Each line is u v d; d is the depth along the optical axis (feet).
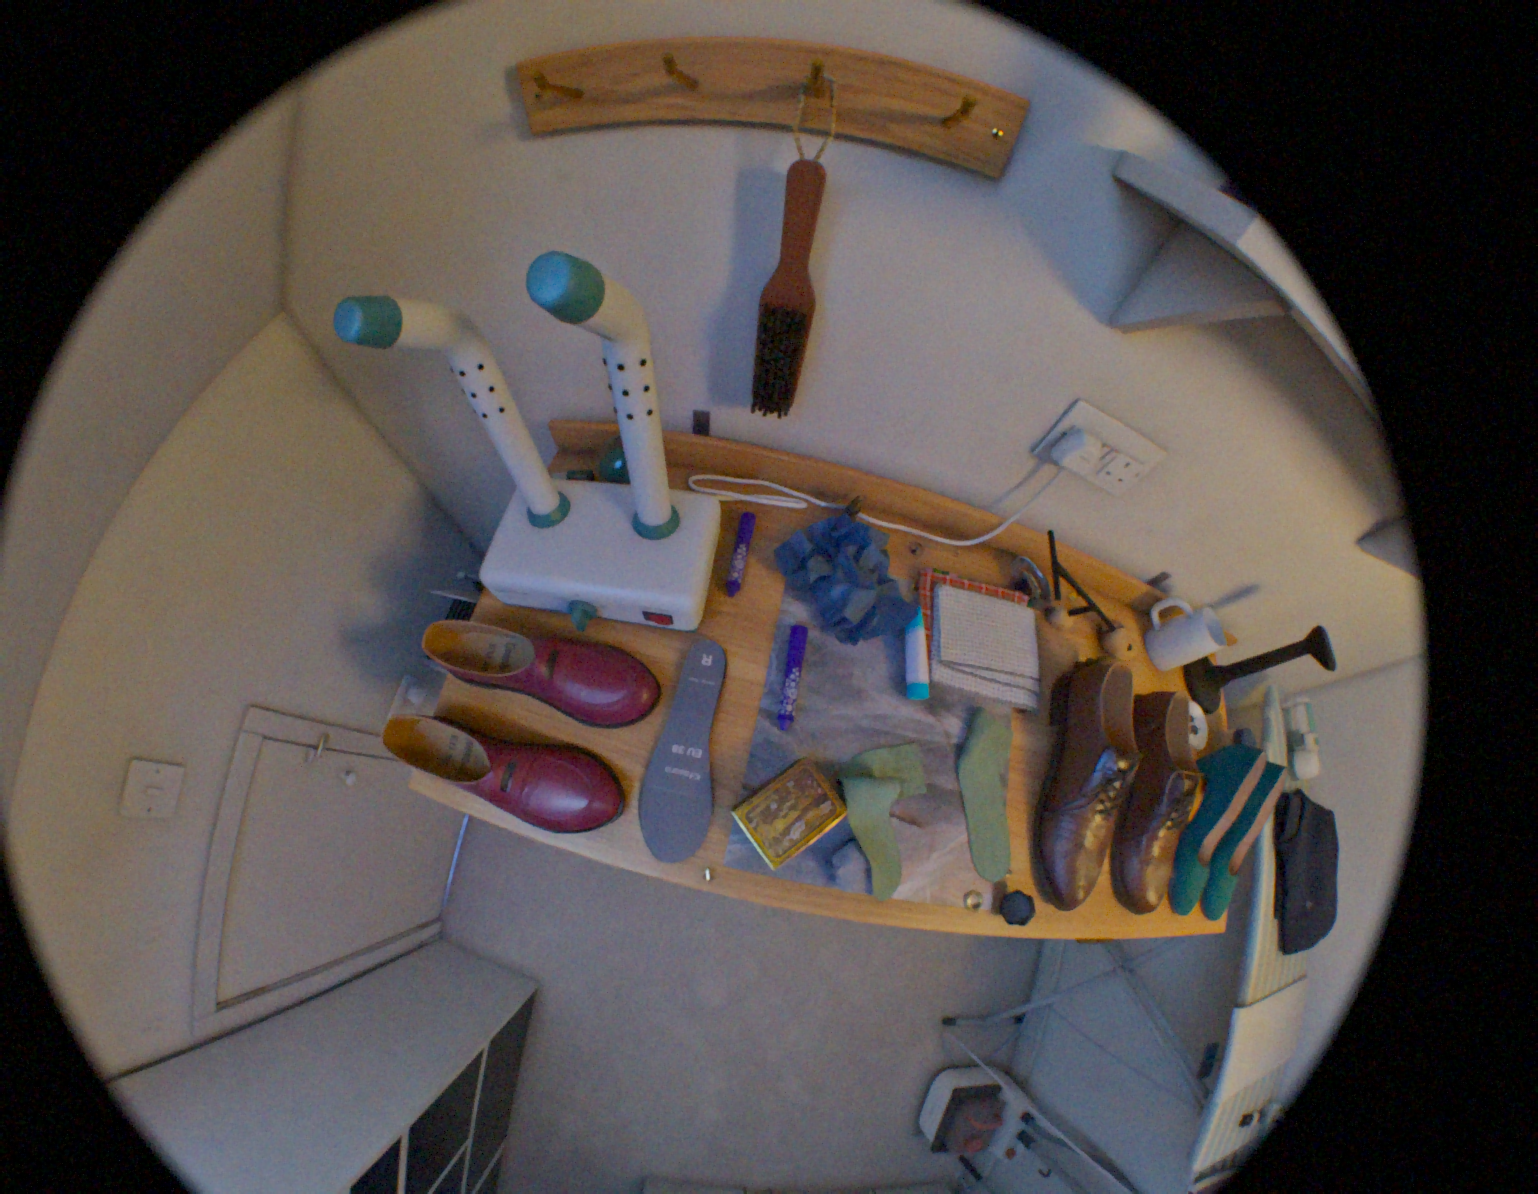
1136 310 0.512
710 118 0.473
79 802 0.573
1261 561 0.912
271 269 0.718
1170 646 1.290
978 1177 2.203
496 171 0.617
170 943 0.895
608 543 1.248
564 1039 3.189
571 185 0.676
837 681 1.378
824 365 1.134
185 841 1.070
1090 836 1.045
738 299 0.981
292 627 1.643
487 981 3.031
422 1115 1.406
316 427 1.425
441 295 1.024
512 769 1.105
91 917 0.536
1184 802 0.975
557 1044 3.167
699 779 1.256
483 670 1.305
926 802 1.253
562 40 0.299
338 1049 1.492
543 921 3.564
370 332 0.426
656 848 1.199
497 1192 2.464
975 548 1.564
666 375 1.320
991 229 0.565
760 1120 2.919
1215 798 0.996
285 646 1.619
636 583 1.204
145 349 0.423
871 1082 3.021
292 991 1.608
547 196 0.705
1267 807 0.902
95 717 0.659
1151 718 1.144
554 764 1.168
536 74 0.309
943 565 1.531
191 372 0.679
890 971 3.405
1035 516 1.403
